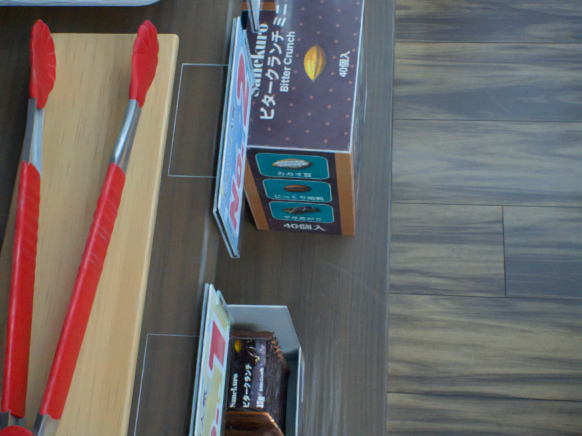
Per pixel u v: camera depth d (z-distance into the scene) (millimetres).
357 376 800
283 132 688
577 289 1282
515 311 1277
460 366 1253
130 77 407
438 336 1273
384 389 794
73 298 341
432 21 1481
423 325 1281
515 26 1464
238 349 652
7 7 436
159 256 378
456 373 1250
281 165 713
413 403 1239
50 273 372
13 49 426
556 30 1454
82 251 375
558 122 1389
